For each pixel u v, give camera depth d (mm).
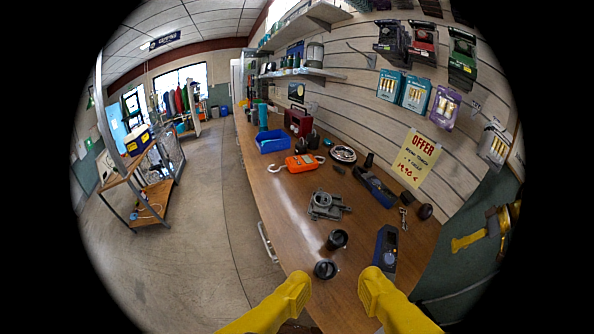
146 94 2017
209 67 3011
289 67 739
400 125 419
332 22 444
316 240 290
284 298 55
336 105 734
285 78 1235
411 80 239
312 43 473
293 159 519
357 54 458
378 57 373
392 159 497
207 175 1675
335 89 694
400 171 467
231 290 627
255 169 495
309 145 635
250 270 811
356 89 563
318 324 119
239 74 1888
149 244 620
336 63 603
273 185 435
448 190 258
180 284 488
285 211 356
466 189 180
